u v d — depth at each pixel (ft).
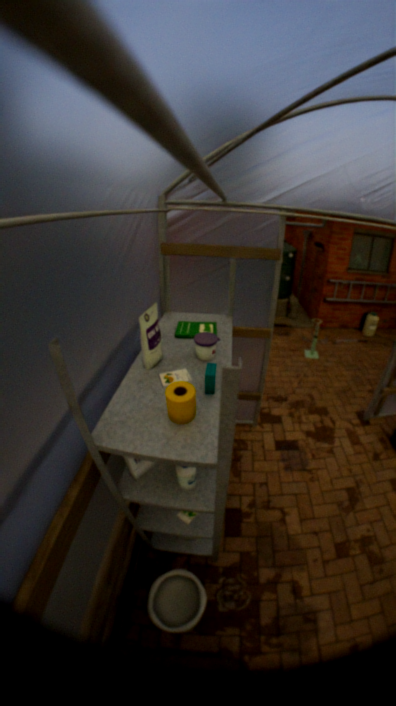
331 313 13.463
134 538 3.143
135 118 0.426
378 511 3.848
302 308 16.607
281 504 4.442
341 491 4.599
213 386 2.544
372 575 2.403
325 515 4.034
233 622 1.893
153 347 2.909
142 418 2.155
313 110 4.205
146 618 1.814
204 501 2.227
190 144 0.809
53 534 1.219
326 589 2.357
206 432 2.068
